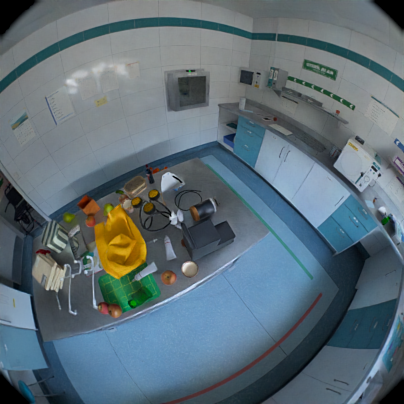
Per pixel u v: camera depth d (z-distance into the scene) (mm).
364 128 919
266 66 1586
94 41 613
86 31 446
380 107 580
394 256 708
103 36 624
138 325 1069
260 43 1338
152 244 718
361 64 460
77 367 524
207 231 538
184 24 922
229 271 1466
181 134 2323
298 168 1582
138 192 917
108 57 877
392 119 503
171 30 943
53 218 1740
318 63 931
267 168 2055
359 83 654
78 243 677
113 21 521
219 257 688
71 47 493
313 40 725
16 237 1181
